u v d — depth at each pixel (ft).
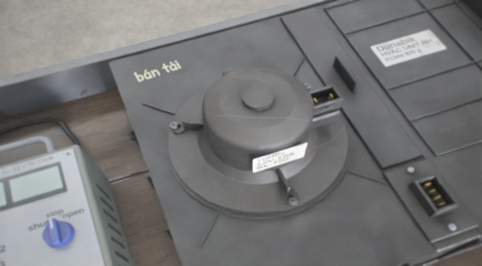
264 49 1.638
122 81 1.579
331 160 1.350
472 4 1.692
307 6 1.981
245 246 1.264
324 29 1.662
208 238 1.278
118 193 1.779
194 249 1.263
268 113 1.162
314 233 1.278
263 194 1.296
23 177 1.428
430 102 1.498
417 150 1.391
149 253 1.652
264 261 1.241
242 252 1.255
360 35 1.659
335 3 1.748
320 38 1.640
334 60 1.540
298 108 1.174
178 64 1.611
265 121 1.149
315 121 1.330
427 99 1.504
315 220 1.297
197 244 1.270
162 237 1.681
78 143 1.844
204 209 1.324
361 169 1.377
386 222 1.289
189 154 1.370
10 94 1.847
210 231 1.289
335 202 1.324
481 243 1.614
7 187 1.414
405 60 1.591
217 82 1.247
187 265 1.241
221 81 1.240
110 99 2.017
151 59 1.628
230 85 1.213
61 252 1.306
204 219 1.308
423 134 1.435
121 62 1.624
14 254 1.308
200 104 1.467
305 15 1.701
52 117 1.975
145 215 1.728
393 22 1.687
